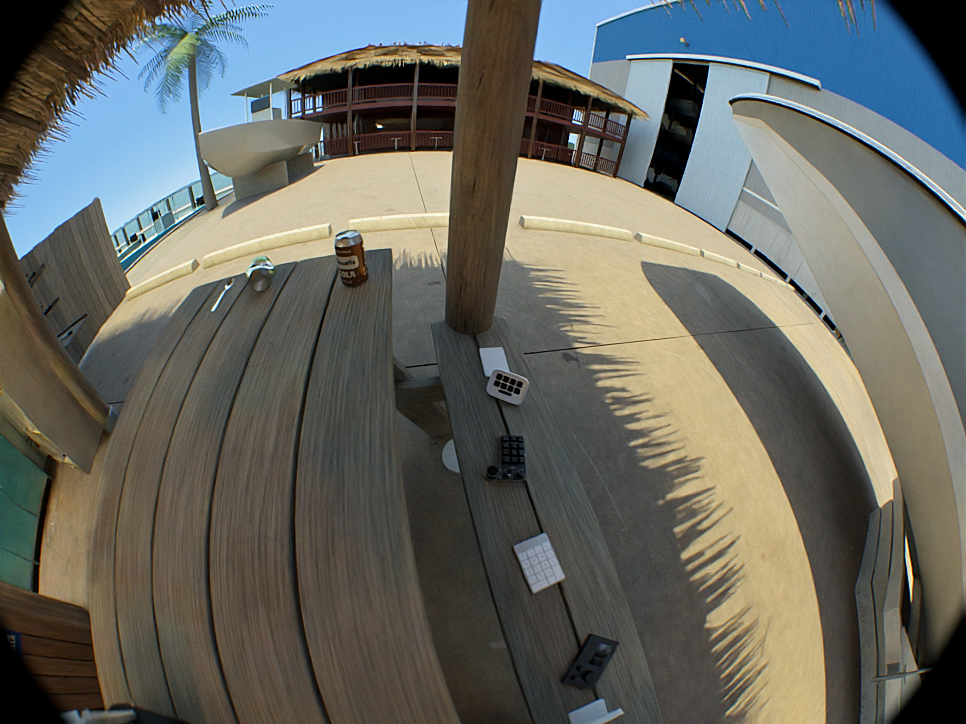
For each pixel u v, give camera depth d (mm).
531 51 338
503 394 754
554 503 574
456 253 743
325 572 211
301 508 255
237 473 261
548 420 734
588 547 500
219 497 230
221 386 347
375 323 490
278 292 544
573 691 254
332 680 120
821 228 714
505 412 740
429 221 2761
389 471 308
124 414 235
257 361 395
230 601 144
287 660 120
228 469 260
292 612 167
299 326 467
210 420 300
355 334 465
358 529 254
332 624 171
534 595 426
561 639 353
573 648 335
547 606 408
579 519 548
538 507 566
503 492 587
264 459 285
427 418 1029
